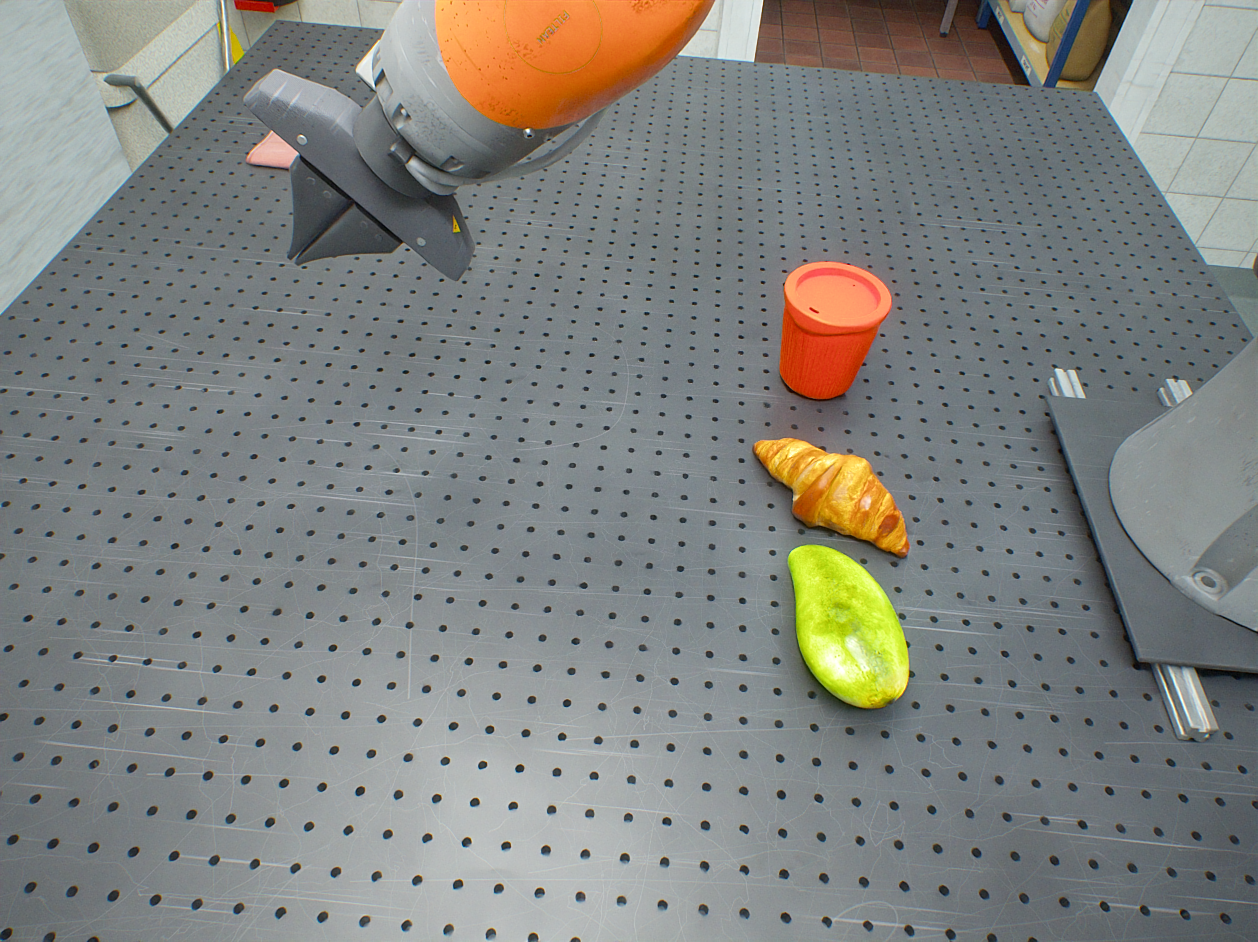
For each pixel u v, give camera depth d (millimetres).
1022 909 537
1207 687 650
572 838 551
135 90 1353
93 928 502
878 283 796
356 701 606
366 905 518
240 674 615
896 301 959
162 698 601
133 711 592
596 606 669
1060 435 791
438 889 526
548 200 1061
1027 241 1057
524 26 419
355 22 2144
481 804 562
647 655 643
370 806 557
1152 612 661
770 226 1049
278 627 642
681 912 525
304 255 594
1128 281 1010
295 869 537
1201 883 553
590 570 692
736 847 553
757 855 550
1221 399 654
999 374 884
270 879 525
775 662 653
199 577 667
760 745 600
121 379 810
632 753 591
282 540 695
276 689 608
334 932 507
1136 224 1098
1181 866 560
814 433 811
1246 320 2428
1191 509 663
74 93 1177
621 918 521
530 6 411
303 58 1291
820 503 702
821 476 701
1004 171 1173
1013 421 837
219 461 748
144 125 1434
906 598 690
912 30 3740
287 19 2153
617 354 873
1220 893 550
